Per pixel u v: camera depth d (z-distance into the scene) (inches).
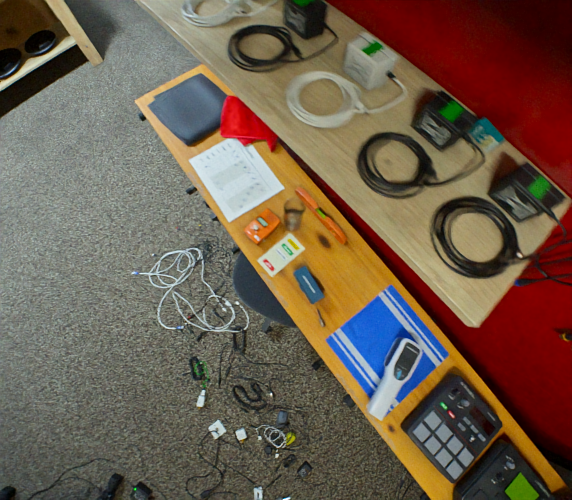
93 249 59.09
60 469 45.87
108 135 68.16
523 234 13.77
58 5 58.36
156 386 51.17
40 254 58.46
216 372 52.25
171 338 53.95
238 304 56.04
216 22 17.75
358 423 49.92
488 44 13.10
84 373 51.41
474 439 24.37
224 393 51.14
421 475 24.91
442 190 14.44
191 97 37.47
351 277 30.84
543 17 10.57
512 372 31.86
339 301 30.02
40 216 61.20
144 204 62.53
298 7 15.97
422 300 39.68
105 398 50.17
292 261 31.28
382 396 25.08
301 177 34.51
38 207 61.88
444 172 14.78
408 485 46.62
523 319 24.42
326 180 15.02
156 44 78.25
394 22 16.30
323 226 32.61
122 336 53.79
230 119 36.14
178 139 35.95
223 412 50.12
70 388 50.44
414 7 14.73
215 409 50.24
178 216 61.78
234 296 56.72
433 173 14.33
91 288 56.51
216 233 60.74
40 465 45.85
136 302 55.90
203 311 55.55
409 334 29.02
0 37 65.67
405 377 25.65
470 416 25.01
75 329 53.89
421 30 15.35
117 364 52.15
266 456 47.97
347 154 14.98
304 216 32.95
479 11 12.40
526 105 13.55
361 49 14.81
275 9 18.57
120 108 70.81
